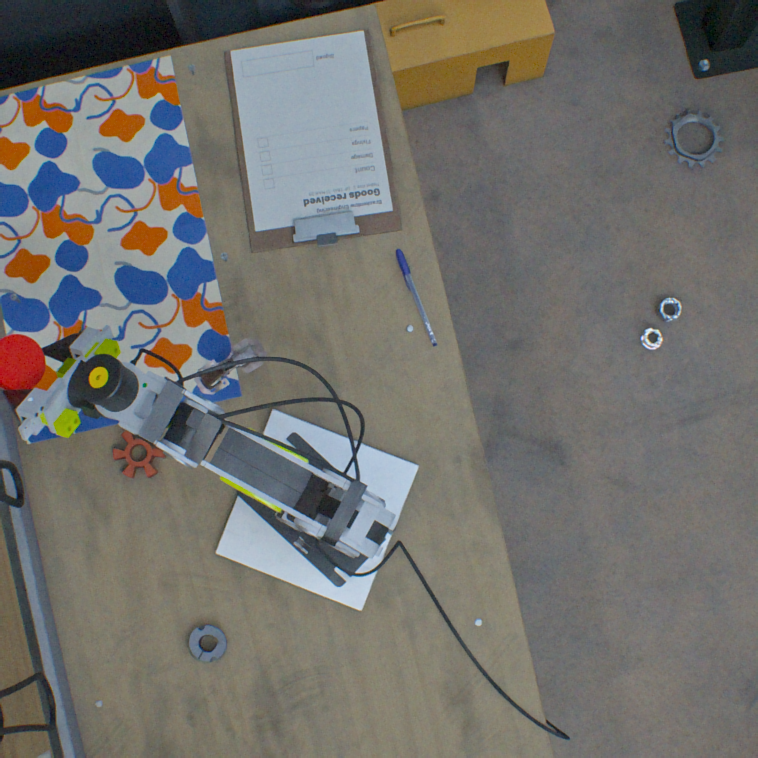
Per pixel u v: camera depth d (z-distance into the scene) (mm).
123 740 2391
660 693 3279
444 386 2465
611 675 3285
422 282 2488
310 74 2532
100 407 1997
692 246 3412
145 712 2397
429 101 3441
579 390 3370
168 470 2449
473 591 2421
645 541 3324
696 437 3354
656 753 3261
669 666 3287
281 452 1988
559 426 3360
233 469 1985
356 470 1986
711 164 3438
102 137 2523
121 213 2506
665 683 3282
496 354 3382
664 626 3299
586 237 3416
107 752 2388
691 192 3429
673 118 3453
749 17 3261
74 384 2054
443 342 2475
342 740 2390
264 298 2486
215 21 3264
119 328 2480
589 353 3381
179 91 2534
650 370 3375
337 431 2456
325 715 2395
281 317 2482
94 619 2417
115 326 2480
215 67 2539
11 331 2480
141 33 2867
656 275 3404
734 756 3259
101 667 2407
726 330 3386
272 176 2508
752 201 3426
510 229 3419
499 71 3469
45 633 2336
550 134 3449
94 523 2438
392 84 2533
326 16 2551
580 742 3266
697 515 3331
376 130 2518
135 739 2391
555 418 3362
